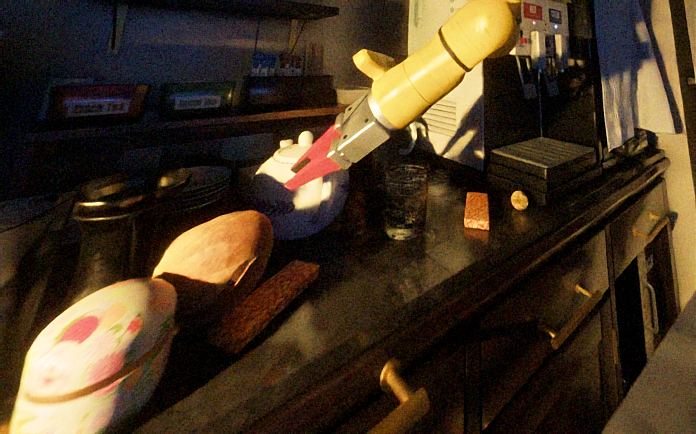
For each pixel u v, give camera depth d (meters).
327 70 1.053
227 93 0.623
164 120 0.537
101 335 0.230
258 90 0.666
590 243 0.667
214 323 0.315
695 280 0.957
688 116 1.070
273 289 0.361
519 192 0.607
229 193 0.648
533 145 0.787
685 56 1.159
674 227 1.012
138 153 0.641
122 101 0.527
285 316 0.342
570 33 0.906
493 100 0.785
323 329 0.326
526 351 0.494
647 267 0.934
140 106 0.544
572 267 0.610
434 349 0.402
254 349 0.302
